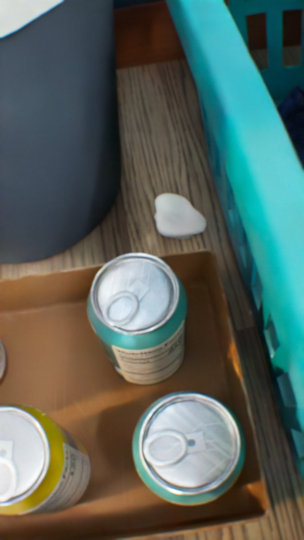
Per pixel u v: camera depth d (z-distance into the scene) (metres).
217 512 0.339
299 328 0.131
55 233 0.420
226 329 0.362
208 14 0.196
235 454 0.250
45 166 0.340
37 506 0.253
